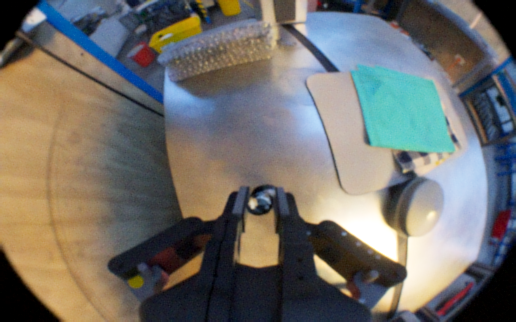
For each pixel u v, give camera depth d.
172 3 2.052
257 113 0.171
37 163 0.061
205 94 0.188
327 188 0.142
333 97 0.159
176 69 0.172
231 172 0.160
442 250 0.079
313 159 0.151
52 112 0.088
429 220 0.080
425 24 0.446
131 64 1.490
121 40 1.885
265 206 0.092
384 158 0.136
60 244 0.051
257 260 0.133
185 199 0.160
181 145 0.176
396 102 0.135
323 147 0.152
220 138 0.170
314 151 0.153
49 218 0.056
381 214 0.125
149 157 0.312
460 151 0.109
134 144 0.274
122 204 0.193
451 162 0.114
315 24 0.203
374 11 0.779
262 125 0.167
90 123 0.167
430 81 0.127
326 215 0.136
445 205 0.103
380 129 0.139
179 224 0.069
